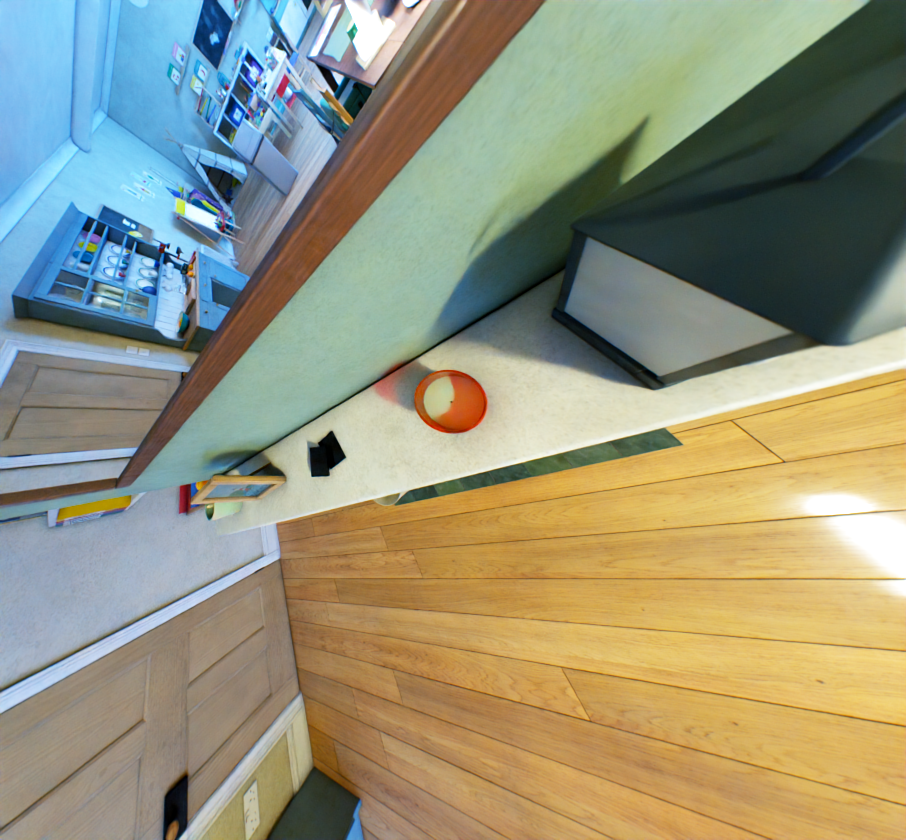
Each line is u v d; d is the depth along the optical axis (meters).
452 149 0.128
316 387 0.367
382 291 0.213
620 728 0.758
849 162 0.075
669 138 0.161
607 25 0.102
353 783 1.301
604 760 0.768
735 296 0.097
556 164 0.153
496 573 1.037
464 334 0.326
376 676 1.315
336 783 1.358
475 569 1.091
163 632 1.384
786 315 0.088
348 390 0.423
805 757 0.575
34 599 1.165
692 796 0.660
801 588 0.611
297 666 1.715
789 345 0.095
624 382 0.218
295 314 0.206
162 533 1.624
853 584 0.573
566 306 0.225
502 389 0.284
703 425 0.750
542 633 0.911
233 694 1.441
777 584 0.632
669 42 0.114
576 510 0.906
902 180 0.069
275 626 1.764
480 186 0.151
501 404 0.282
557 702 0.856
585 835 0.768
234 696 1.439
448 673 1.093
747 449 0.694
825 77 0.084
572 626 0.863
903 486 0.555
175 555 1.606
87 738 1.069
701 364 0.140
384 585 1.374
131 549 1.482
